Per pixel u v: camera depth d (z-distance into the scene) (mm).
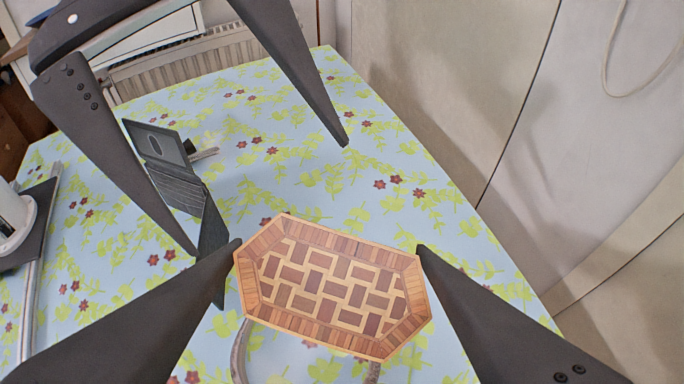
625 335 323
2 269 314
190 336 95
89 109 126
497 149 530
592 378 57
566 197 406
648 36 214
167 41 639
